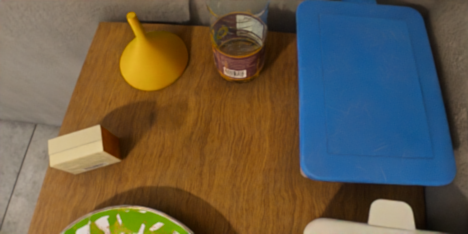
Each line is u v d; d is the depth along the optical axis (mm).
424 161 274
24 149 1328
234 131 413
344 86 305
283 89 434
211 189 384
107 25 493
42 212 379
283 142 404
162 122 422
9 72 802
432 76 308
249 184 385
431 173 269
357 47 323
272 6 442
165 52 423
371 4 347
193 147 406
